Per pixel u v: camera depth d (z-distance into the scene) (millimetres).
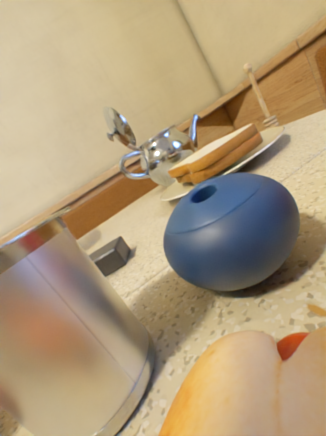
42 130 1033
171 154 454
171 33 1132
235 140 267
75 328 69
